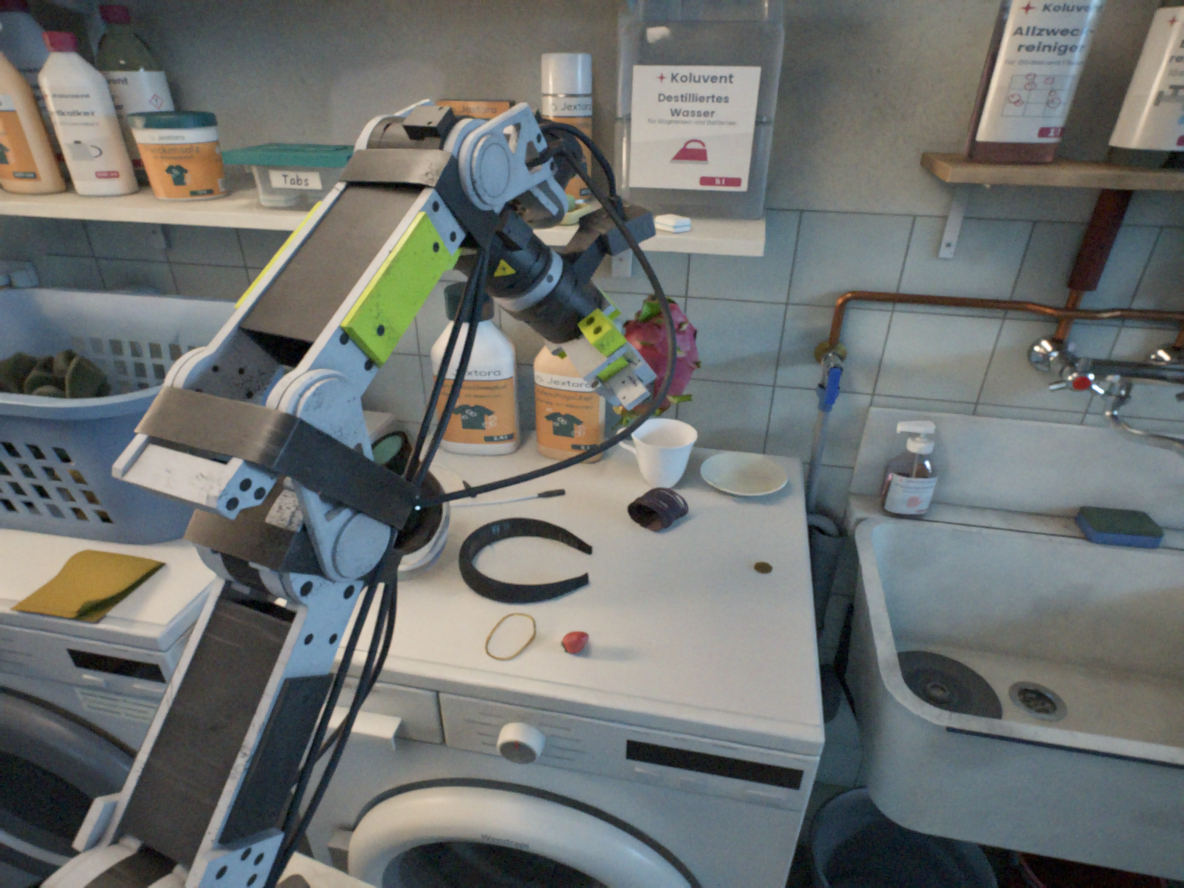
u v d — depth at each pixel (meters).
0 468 0.979
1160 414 1.055
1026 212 0.959
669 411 1.215
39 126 0.972
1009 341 1.046
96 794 0.901
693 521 0.972
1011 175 0.793
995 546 1.121
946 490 1.175
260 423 0.310
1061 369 0.973
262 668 0.361
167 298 1.074
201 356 0.342
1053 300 1.006
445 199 0.387
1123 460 1.091
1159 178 0.767
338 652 0.753
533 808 0.780
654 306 0.597
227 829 0.342
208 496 0.298
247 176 1.155
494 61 0.996
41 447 0.810
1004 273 1.001
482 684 0.719
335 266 0.365
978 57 0.884
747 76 0.801
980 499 1.171
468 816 0.782
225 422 0.316
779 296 1.080
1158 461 1.081
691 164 0.859
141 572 0.843
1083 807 0.837
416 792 0.829
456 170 0.391
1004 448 1.119
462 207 0.400
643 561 0.893
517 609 0.812
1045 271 0.989
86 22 1.069
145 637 0.776
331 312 0.346
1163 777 0.780
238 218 0.896
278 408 0.313
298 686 0.361
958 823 0.904
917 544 1.146
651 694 0.704
